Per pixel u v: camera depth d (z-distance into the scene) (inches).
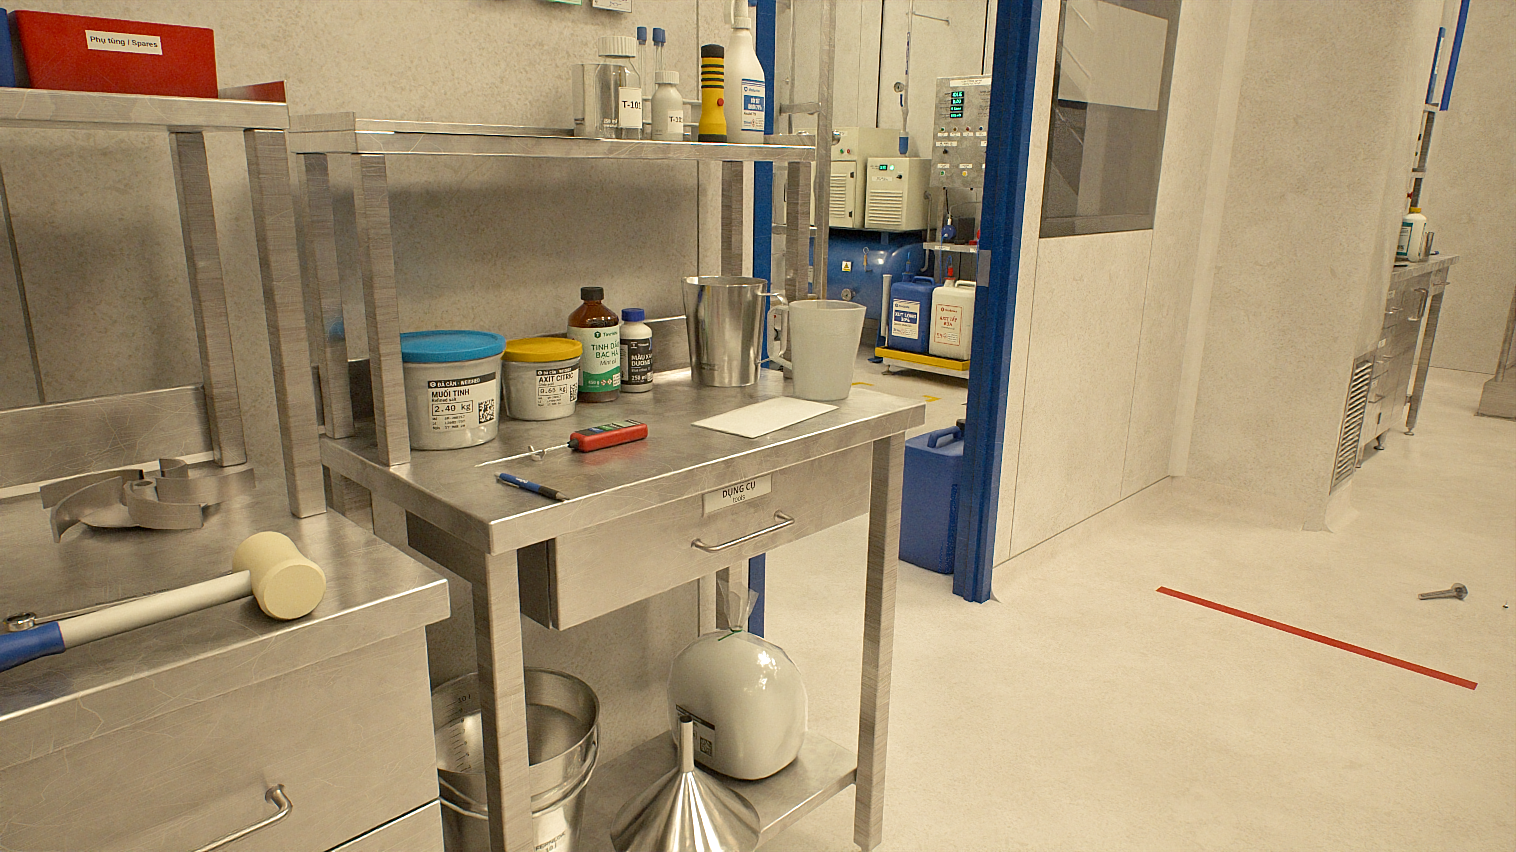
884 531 63.30
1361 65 123.76
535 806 54.15
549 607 45.51
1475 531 139.29
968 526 113.12
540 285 62.08
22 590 32.99
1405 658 102.41
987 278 105.35
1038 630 107.54
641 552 47.85
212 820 31.27
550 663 68.93
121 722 27.64
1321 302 131.91
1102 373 125.23
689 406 59.41
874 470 62.96
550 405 55.38
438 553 52.88
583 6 60.26
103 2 43.00
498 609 42.40
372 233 43.99
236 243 48.83
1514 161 219.80
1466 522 142.85
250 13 47.22
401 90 53.22
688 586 77.56
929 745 85.82
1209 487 147.15
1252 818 76.69
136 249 45.78
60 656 28.67
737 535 52.72
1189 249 137.73
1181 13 120.70
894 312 235.12
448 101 55.26
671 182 68.06
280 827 32.99
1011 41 97.85
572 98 57.64
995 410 107.68
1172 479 150.98
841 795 78.82
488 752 44.80
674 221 68.96
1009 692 94.70
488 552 40.34
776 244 303.52
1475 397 223.60
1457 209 228.79
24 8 41.11
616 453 49.55
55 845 28.12
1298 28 127.95
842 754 71.01
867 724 67.65
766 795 66.27
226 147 47.64
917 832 74.55
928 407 207.28
